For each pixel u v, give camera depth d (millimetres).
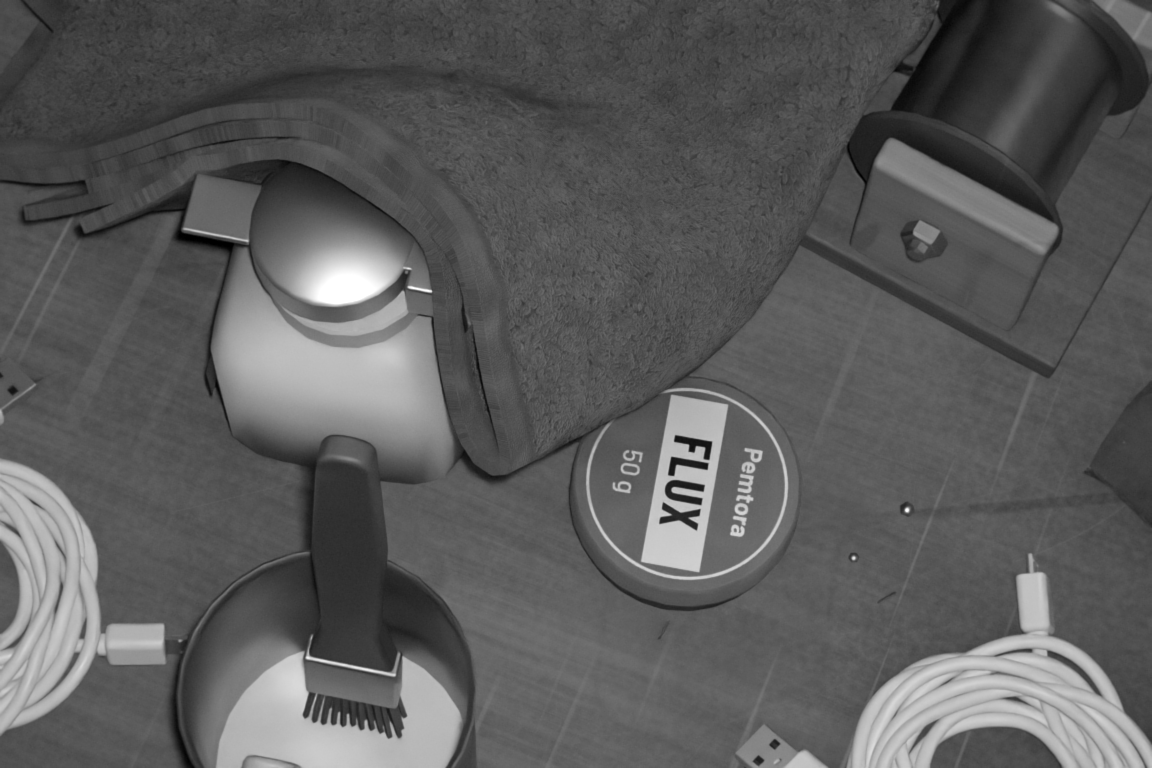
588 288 740
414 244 739
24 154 802
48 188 846
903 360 834
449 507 817
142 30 832
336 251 737
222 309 774
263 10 830
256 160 736
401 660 756
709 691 800
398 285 740
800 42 785
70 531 799
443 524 815
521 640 804
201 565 809
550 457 822
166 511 814
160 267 839
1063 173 790
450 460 809
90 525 812
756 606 809
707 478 797
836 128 782
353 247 737
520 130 757
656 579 787
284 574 728
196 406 825
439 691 795
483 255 720
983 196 777
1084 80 788
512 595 808
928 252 791
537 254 732
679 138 793
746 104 790
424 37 821
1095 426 829
